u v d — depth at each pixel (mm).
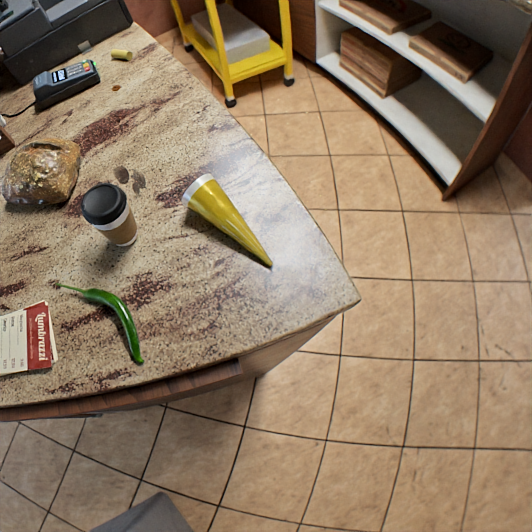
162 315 382
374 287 742
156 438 942
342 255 879
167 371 338
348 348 714
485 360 313
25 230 615
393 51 757
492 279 387
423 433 377
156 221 464
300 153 1180
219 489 713
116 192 405
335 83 1200
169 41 2201
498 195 438
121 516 743
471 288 449
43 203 606
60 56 908
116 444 1002
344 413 611
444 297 525
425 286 598
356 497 419
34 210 632
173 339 356
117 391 382
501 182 434
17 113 887
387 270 731
